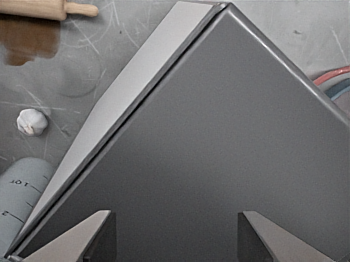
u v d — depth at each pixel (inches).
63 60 20.67
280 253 2.80
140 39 20.23
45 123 21.42
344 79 21.57
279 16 19.83
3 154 23.39
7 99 21.68
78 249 2.91
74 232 3.34
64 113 22.17
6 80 21.14
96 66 20.88
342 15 19.88
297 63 21.06
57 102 21.84
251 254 3.31
